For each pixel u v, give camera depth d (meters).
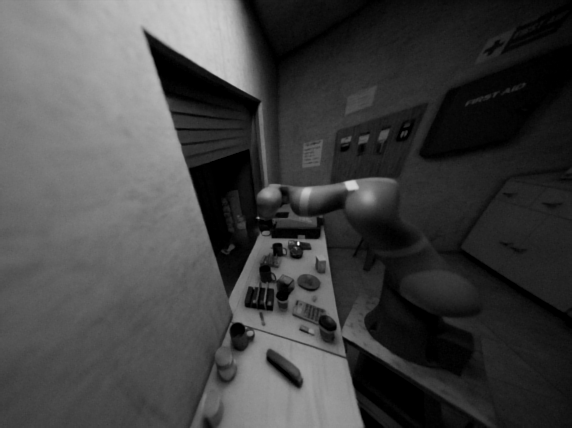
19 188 0.265
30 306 0.277
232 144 1.233
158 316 0.483
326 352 0.730
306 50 1.785
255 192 1.873
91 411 0.359
